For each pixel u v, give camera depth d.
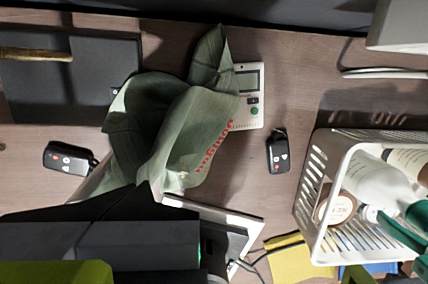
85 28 0.230
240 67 0.249
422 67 0.293
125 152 0.158
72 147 0.279
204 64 0.248
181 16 0.266
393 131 0.310
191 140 0.251
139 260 0.062
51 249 0.058
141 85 0.228
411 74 0.181
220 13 0.234
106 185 0.194
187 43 0.248
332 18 0.220
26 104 0.237
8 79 0.225
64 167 0.271
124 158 0.149
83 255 0.060
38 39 0.215
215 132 0.252
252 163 0.320
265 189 0.342
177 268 0.063
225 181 0.327
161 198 0.325
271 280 0.433
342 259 0.298
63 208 0.081
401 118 0.320
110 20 0.230
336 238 0.331
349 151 0.224
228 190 0.334
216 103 0.242
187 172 0.239
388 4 0.123
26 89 0.231
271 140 0.301
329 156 0.263
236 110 0.252
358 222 0.365
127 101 0.232
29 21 0.222
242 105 0.267
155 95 0.250
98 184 0.191
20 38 0.213
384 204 0.229
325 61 0.274
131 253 0.061
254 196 0.344
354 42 0.269
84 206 0.084
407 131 0.316
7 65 0.220
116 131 0.184
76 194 0.176
